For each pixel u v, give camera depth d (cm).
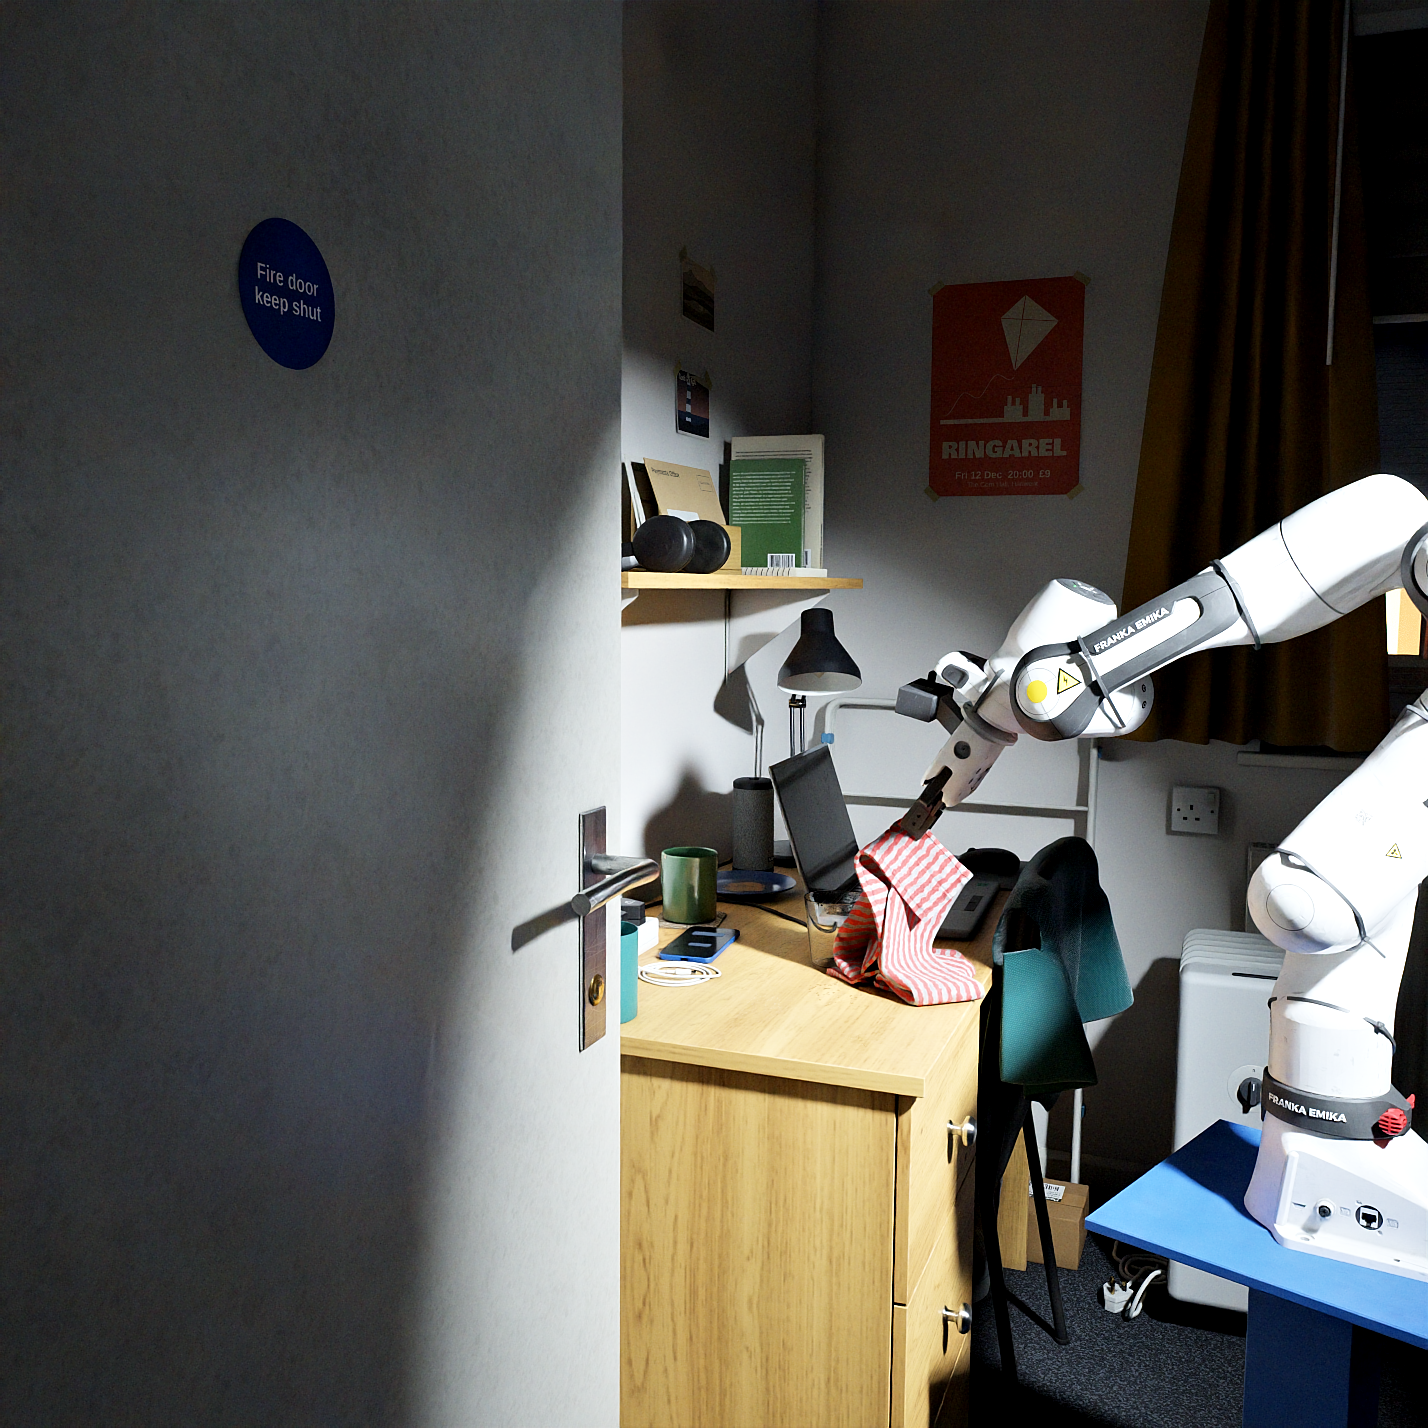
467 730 90.4
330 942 77.5
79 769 60.1
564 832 104.3
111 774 61.9
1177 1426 196.4
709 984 163.3
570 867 105.5
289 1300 75.4
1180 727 250.4
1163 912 263.3
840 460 279.0
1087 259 258.3
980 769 154.6
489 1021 94.8
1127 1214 132.7
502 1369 98.6
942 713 157.4
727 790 241.5
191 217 65.1
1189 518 246.5
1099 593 146.8
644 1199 146.4
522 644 96.9
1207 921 260.5
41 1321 59.4
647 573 149.9
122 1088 63.3
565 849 104.5
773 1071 138.7
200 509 66.4
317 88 73.4
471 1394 94.6
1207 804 255.4
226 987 69.6
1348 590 124.6
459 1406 93.1
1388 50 233.7
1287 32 231.3
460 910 90.6
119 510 61.7
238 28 67.5
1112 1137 270.5
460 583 88.9
